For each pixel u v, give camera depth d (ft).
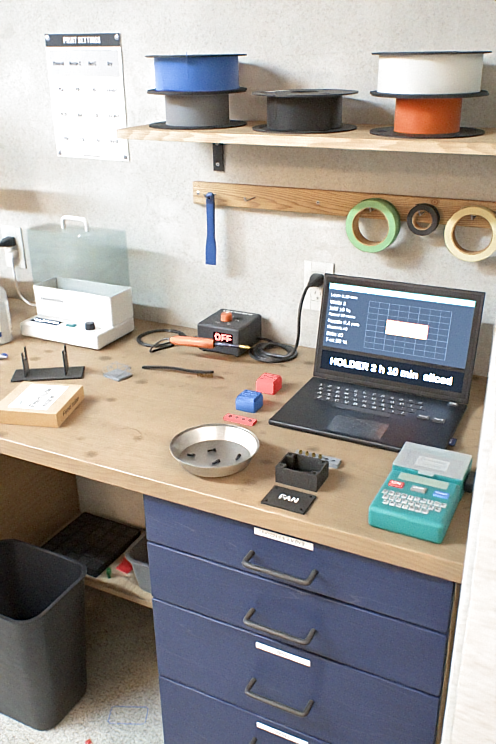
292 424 4.423
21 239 6.585
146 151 5.687
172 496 3.935
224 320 5.534
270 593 3.965
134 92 5.545
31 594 6.418
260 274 5.636
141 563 6.258
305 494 3.780
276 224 5.420
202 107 4.716
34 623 5.450
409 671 3.728
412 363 4.754
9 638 5.554
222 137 4.463
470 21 4.362
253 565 3.794
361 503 3.721
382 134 4.173
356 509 3.674
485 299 4.932
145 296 6.213
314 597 3.833
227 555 4.005
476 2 4.312
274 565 3.876
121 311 5.813
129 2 5.294
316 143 4.214
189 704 4.643
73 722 6.080
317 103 4.364
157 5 5.206
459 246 4.782
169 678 4.661
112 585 6.551
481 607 2.763
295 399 4.733
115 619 7.172
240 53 5.064
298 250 5.417
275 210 5.382
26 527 6.888
